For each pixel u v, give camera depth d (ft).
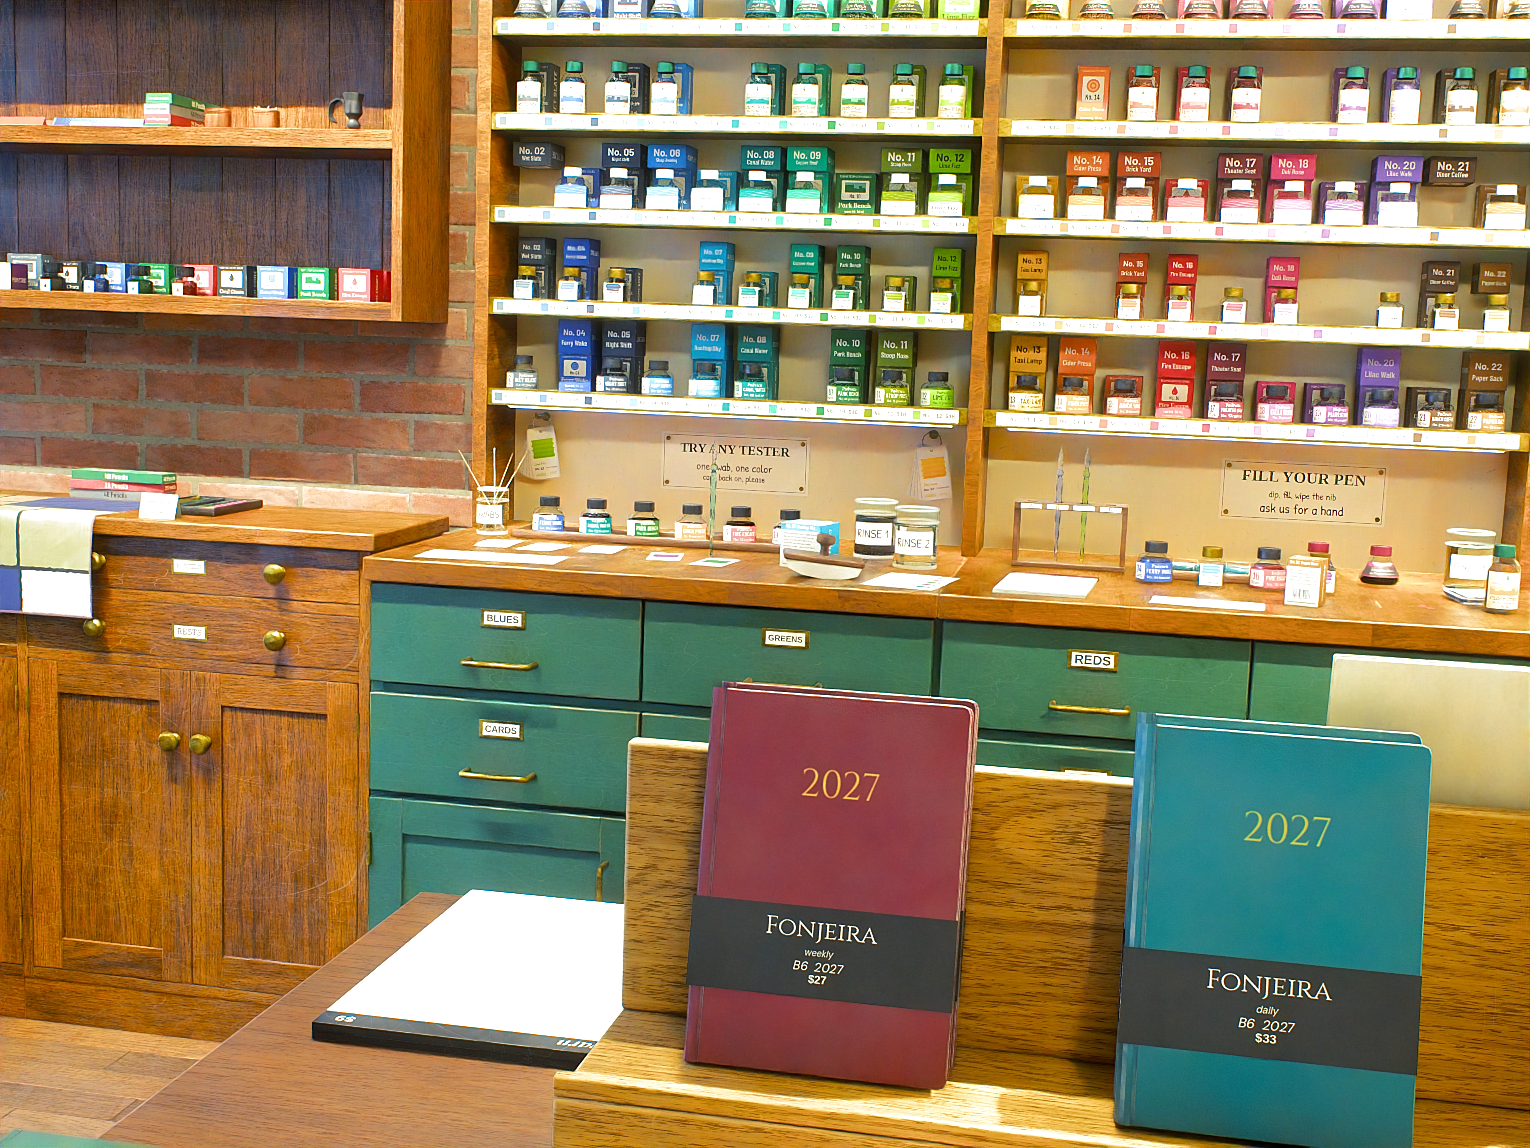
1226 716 7.932
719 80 9.910
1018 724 8.122
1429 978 2.736
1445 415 8.995
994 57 9.131
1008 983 2.869
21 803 10.242
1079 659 8.023
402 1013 3.722
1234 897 2.594
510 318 10.195
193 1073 3.482
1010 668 8.098
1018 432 9.822
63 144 10.166
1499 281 9.033
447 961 4.034
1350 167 9.312
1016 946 2.859
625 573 8.363
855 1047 2.736
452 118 10.357
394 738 8.744
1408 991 2.538
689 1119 2.622
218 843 10.022
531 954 4.098
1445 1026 2.740
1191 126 8.993
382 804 8.801
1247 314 9.505
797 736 2.795
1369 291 9.369
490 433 9.993
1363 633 7.723
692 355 9.903
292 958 10.043
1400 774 2.566
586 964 4.047
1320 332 8.992
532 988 3.889
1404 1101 2.527
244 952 10.098
